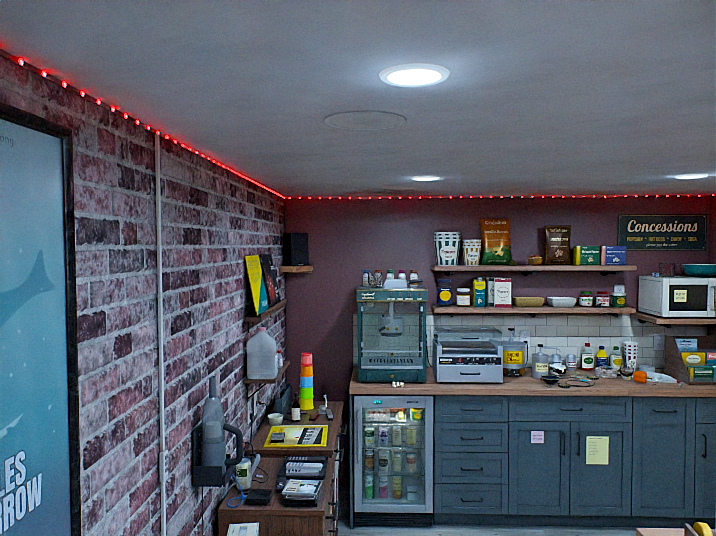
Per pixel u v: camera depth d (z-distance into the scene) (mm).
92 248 1342
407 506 3556
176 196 1890
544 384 3587
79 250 1283
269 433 3035
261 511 2239
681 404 3470
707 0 813
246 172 2692
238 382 2726
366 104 1397
